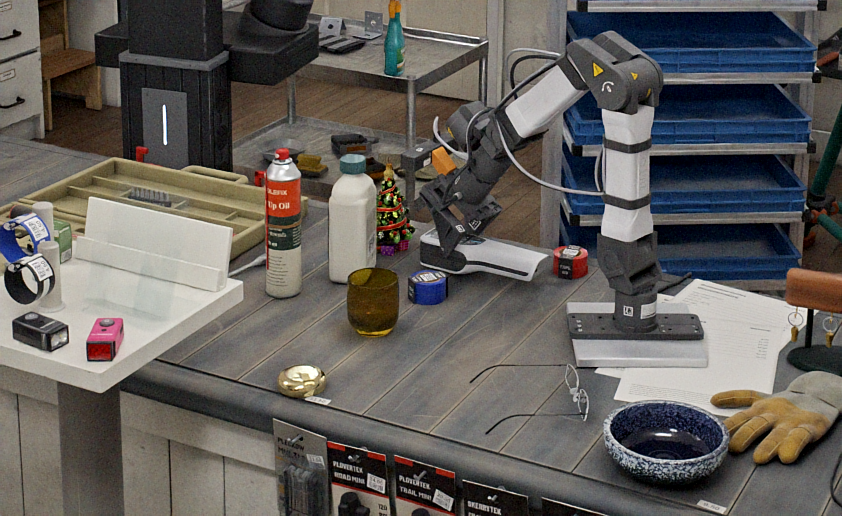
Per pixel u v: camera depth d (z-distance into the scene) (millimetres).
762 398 2079
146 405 2214
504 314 2375
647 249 2269
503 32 6174
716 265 3922
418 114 6157
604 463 1957
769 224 4180
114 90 6168
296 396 2107
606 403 2108
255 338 2280
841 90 5607
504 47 6197
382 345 2266
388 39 3904
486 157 2415
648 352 2224
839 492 1901
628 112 2193
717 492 1896
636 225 2241
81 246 2005
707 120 3820
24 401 2349
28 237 2559
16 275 1840
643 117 2218
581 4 3704
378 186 4048
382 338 2288
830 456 1984
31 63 5659
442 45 4215
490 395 2124
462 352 2249
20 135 5724
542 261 2450
